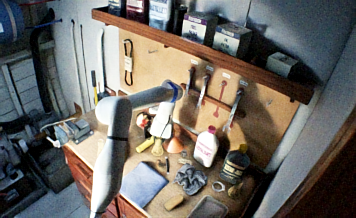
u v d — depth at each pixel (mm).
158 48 1168
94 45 1542
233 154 1015
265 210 662
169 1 886
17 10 1301
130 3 1000
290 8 718
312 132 580
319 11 662
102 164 637
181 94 930
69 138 1165
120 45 1344
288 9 724
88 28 1500
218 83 1040
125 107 675
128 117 687
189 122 1274
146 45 1211
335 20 642
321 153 359
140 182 1046
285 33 771
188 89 1136
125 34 1274
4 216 1479
